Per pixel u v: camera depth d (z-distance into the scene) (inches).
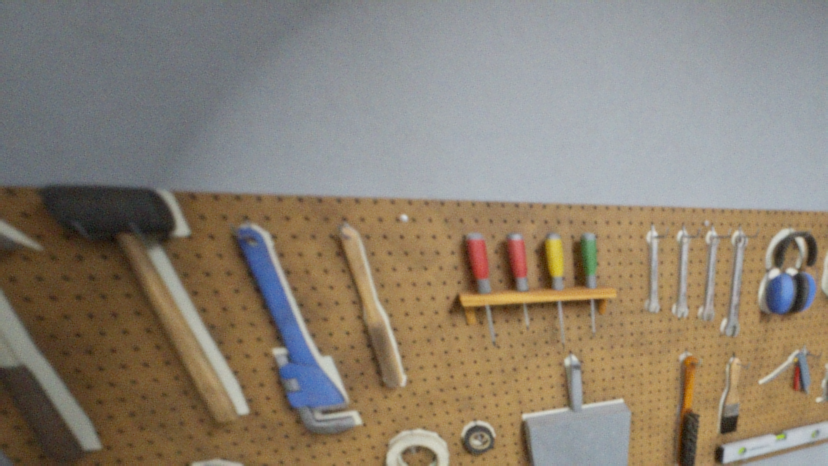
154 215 21.74
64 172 21.94
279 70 23.44
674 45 30.78
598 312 36.53
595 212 32.76
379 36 24.44
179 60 21.87
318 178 26.06
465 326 32.55
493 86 27.57
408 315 30.60
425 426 34.72
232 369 27.75
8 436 24.79
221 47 22.24
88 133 21.71
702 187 36.39
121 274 23.75
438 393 33.97
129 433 27.03
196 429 28.40
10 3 19.19
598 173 32.49
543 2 26.74
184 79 22.21
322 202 25.91
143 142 22.58
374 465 34.42
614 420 39.84
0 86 20.04
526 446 39.50
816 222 41.78
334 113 25.09
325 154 25.71
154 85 21.89
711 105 33.69
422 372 32.74
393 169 27.35
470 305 29.90
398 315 30.33
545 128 29.78
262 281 25.62
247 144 24.19
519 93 28.29
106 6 20.26
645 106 31.77
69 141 21.57
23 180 21.52
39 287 22.71
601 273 35.11
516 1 26.20
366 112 25.64
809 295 41.68
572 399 38.25
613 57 29.57
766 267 41.68
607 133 31.53
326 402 29.67
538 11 26.84
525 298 31.24
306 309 27.96
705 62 32.13
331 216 26.38
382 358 29.71
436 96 26.63
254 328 27.28
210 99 22.88
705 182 36.30
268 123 24.16
